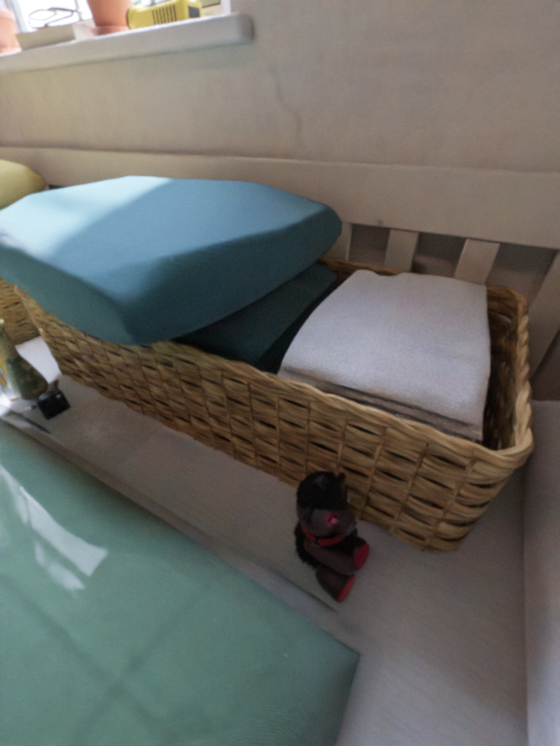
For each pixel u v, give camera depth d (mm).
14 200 702
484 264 437
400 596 281
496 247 420
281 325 370
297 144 523
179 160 589
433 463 239
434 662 247
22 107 801
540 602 227
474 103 395
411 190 431
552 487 271
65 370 505
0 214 350
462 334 300
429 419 254
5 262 321
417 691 235
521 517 332
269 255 330
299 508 256
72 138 771
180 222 316
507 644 254
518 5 340
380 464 271
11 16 744
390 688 236
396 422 235
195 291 275
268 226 337
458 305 336
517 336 327
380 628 264
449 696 233
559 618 205
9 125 863
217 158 549
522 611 270
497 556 304
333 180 473
